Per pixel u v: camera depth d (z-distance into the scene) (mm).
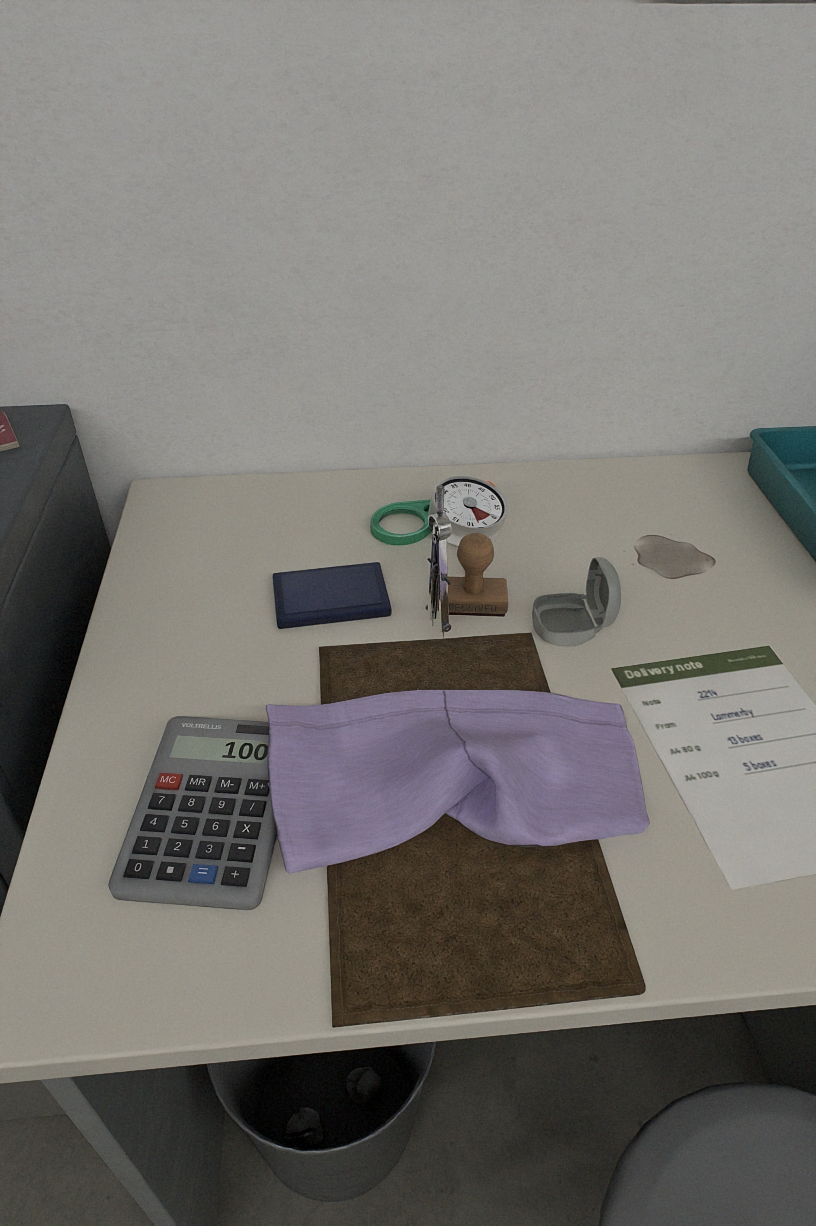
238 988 486
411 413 898
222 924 517
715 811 582
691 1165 641
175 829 550
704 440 957
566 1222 1004
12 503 698
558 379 888
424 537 830
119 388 848
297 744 598
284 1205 1016
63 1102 571
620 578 783
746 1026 1181
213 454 909
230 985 488
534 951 500
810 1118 667
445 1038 484
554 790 582
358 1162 888
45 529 751
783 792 594
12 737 652
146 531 838
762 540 831
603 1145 1067
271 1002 480
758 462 896
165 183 727
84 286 778
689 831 570
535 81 701
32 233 743
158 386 851
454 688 668
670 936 512
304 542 825
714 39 693
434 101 704
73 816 577
